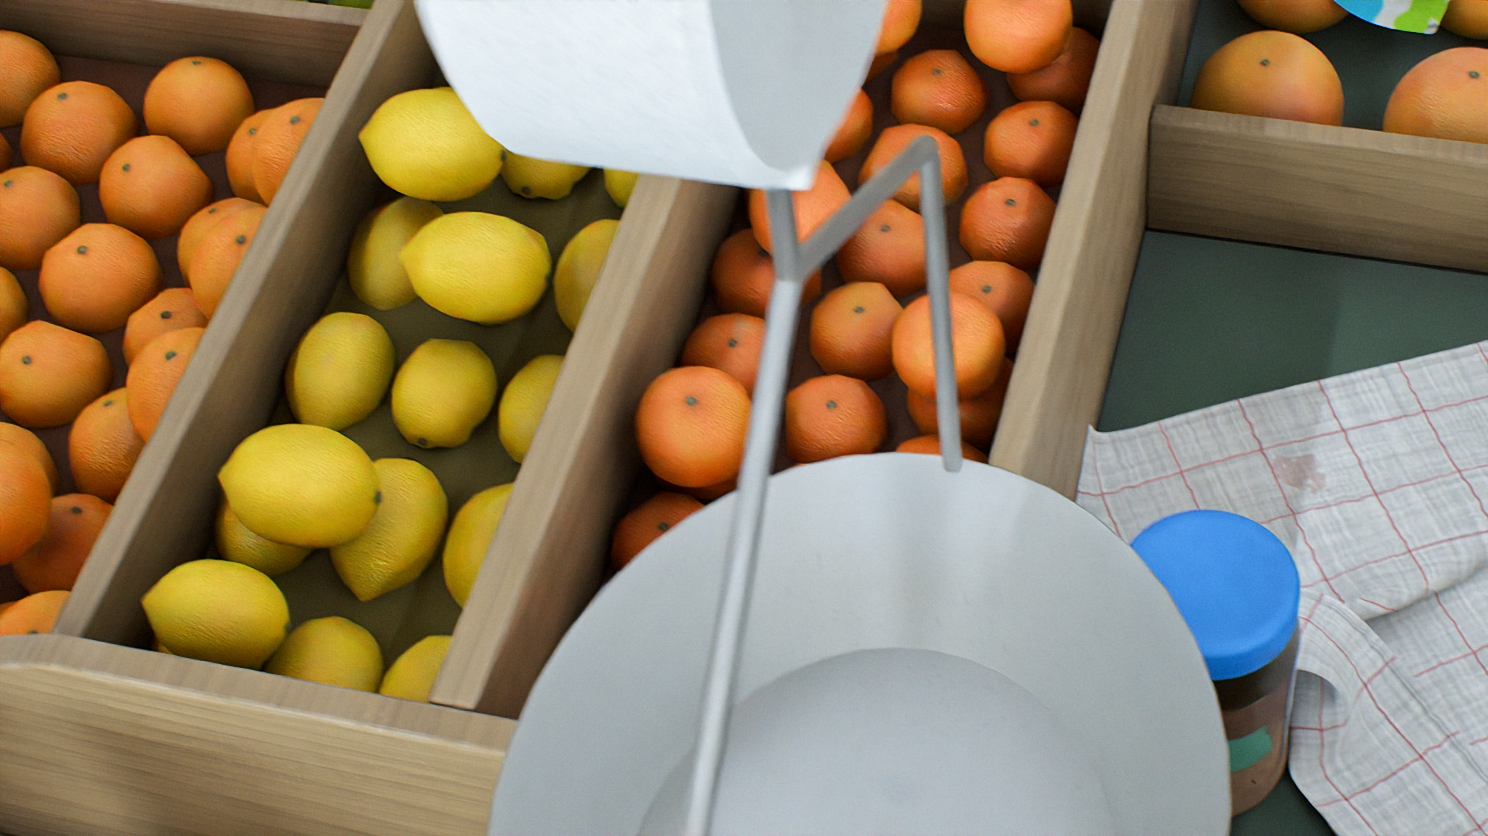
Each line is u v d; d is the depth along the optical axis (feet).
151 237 5.575
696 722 3.399
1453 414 5.094
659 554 3.318
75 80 5.920
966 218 4.771
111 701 4.049
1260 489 5.025
